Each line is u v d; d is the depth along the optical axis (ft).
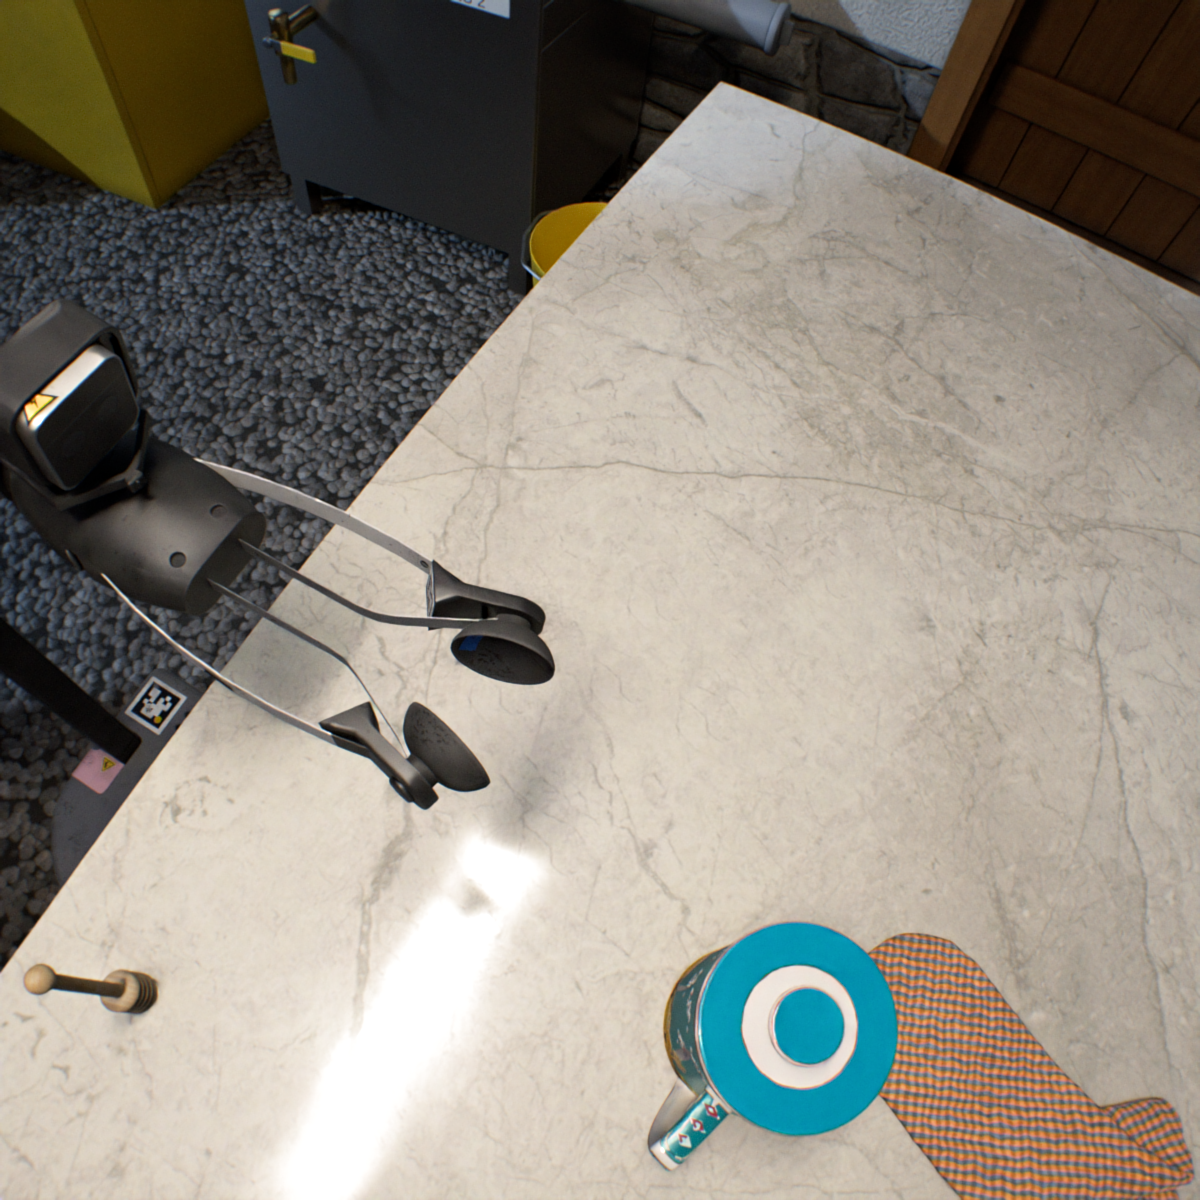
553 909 1.464
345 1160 1.245
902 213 2.455
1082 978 1.489
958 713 1.715
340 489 4.656
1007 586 1.871
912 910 1.522
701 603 1.767
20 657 2.516
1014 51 5.724
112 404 0.930
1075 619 1.852
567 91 4.462
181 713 3.464
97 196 5.577
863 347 2.161
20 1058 1.248
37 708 3.911
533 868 1.492
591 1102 1.326
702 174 2.427
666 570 1.794
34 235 5.351
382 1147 1.260
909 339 2.197
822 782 1.619
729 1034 1.086
